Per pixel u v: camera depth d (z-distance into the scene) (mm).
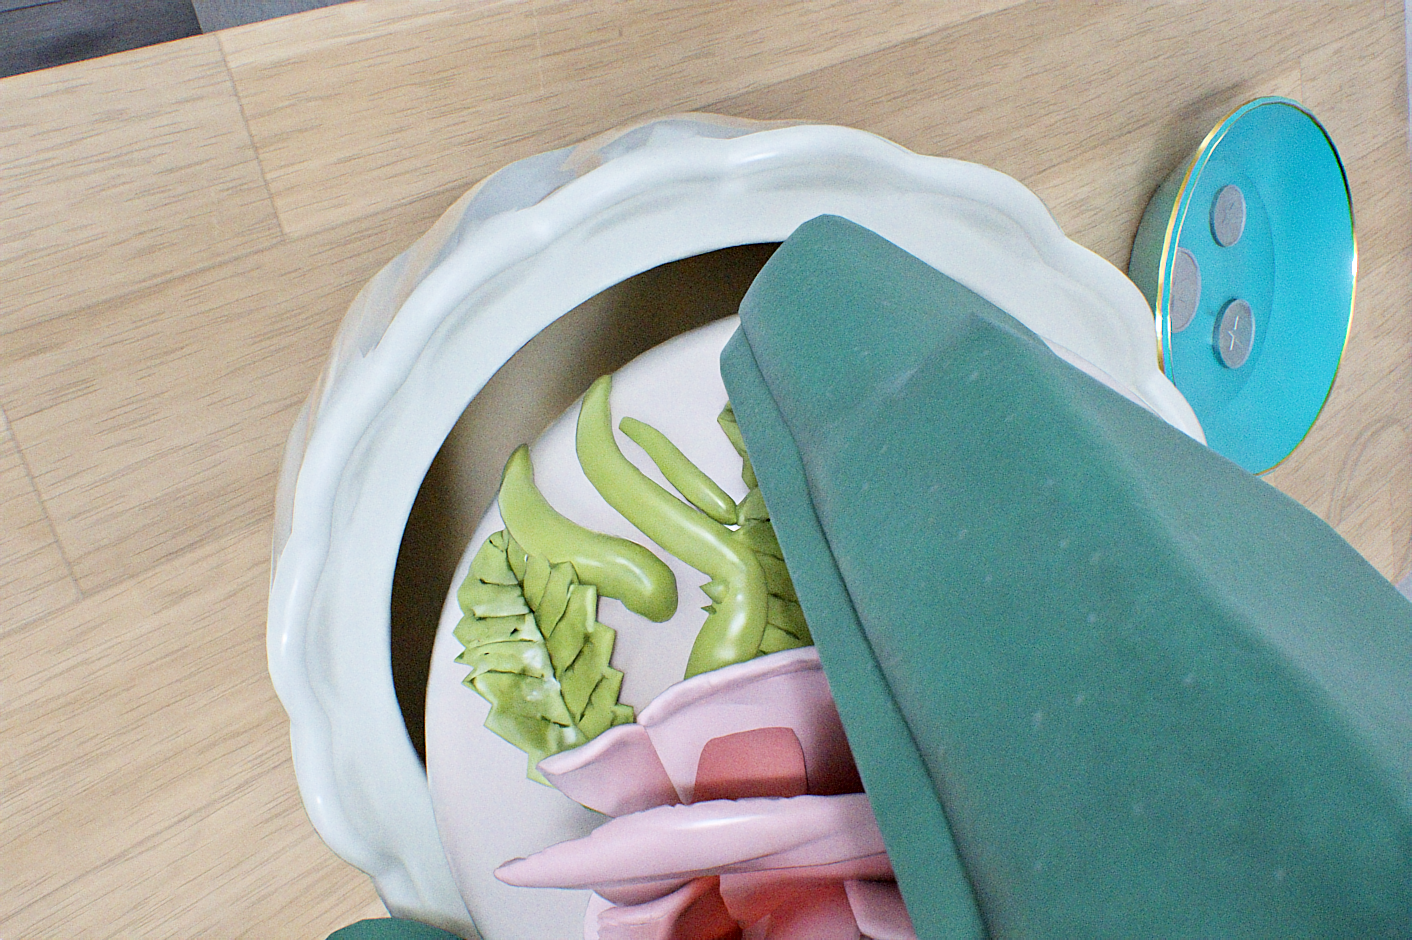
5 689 206
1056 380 50
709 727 80
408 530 132
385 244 237
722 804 70
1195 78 396
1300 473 470
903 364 61
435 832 112
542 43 252
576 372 132
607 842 70
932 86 323
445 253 98
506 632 92
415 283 99
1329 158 410
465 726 97
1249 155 404
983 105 336
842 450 58
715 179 101
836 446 59
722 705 80
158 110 210
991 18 334
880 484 54
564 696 92
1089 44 361
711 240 103
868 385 61
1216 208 401
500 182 110
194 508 221
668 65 272
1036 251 109
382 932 104
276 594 101
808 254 74
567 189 97
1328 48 444
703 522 90
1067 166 361
